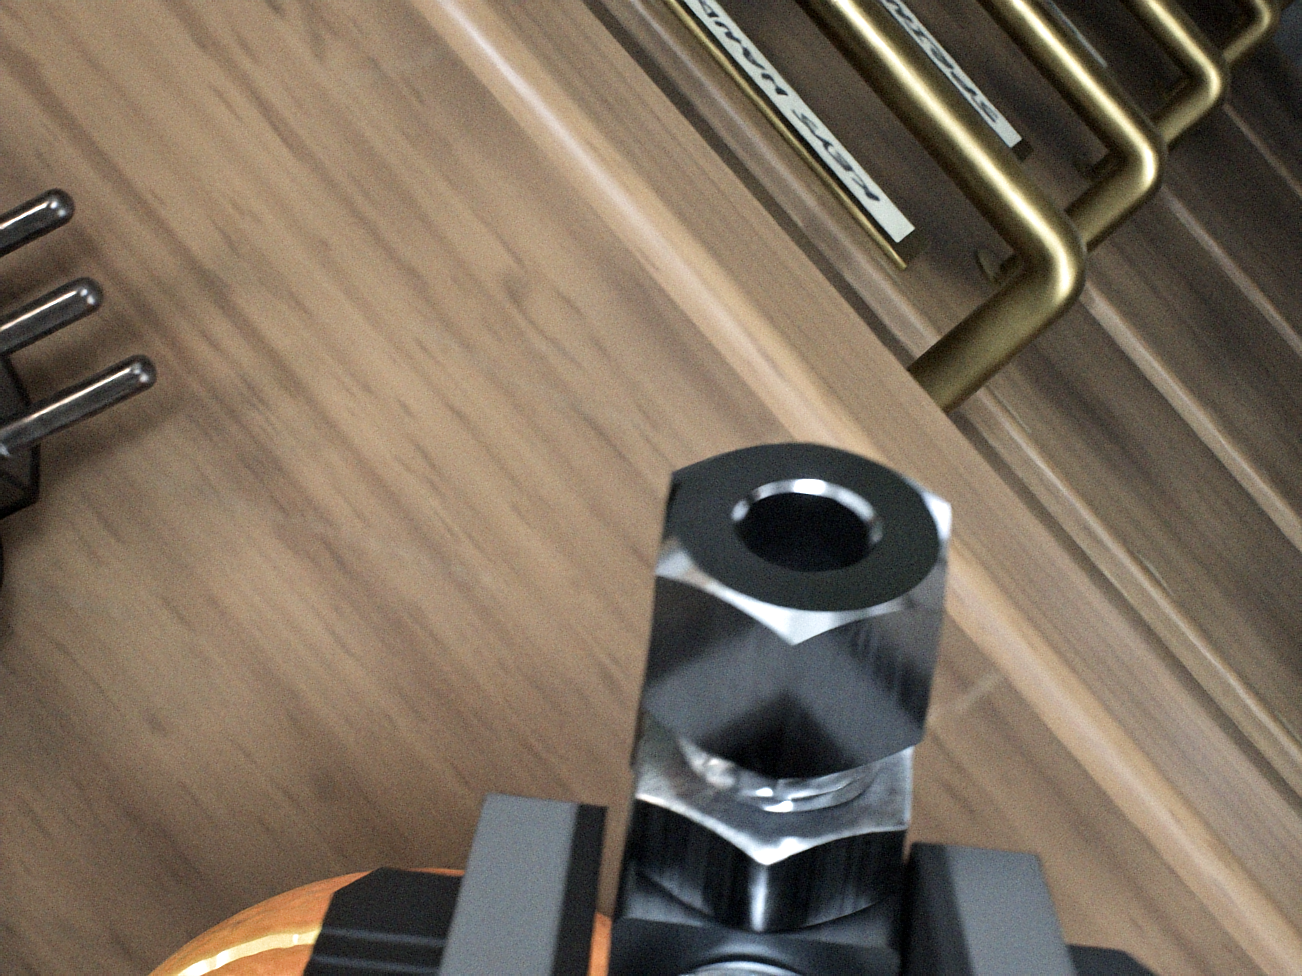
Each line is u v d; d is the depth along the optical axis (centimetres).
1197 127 66.5
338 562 33.9
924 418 34.4
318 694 34.3
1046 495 49.5
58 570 34.8
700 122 47.2
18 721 35.4
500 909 14.9
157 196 33.5
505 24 32.4
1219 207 77.8
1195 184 77.3
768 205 47.0
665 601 15.3
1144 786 32.2
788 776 15.5
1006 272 54.5
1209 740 34.4
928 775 32.7
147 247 33.6
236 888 35.1
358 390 33.4
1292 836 34.4
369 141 32.7
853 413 32.5
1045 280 42.8
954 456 34.3
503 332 32.8
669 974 16.5
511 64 32.2
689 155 34.2
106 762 35.2
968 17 69.2
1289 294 77.0
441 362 33.1
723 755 15.6
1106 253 63.5
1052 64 53.4
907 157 55.9
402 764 34.2
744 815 16.0
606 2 49.5
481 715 33.9
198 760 34.9
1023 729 32.3
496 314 32.8
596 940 30.2
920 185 55.2
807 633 15.0
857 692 15.3
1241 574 54.1
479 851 15.7
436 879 16.5
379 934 15.6
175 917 35.4
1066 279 42.8
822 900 16.2
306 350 33.4
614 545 33.0
